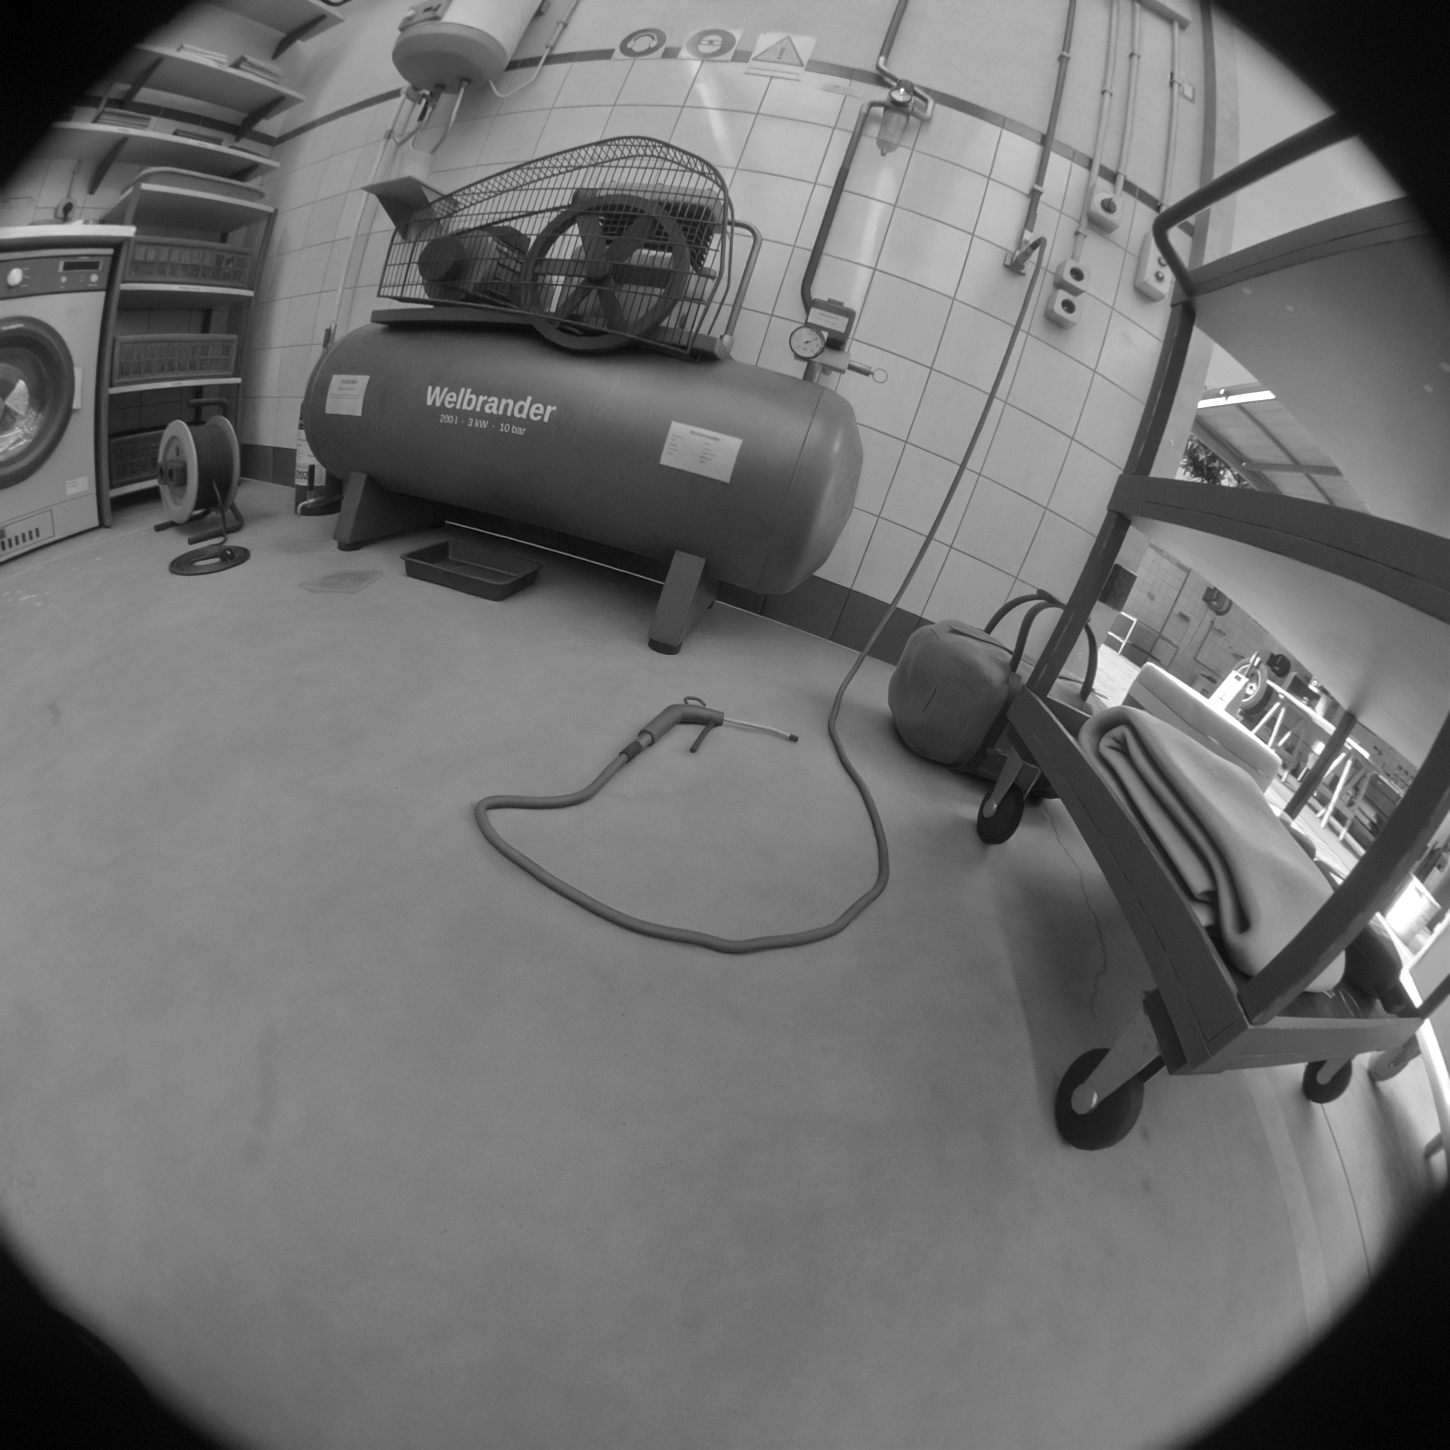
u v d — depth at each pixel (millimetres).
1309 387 245
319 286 1022
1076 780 455
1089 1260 178
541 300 921
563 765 588
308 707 521
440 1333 115
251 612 652
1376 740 2760
